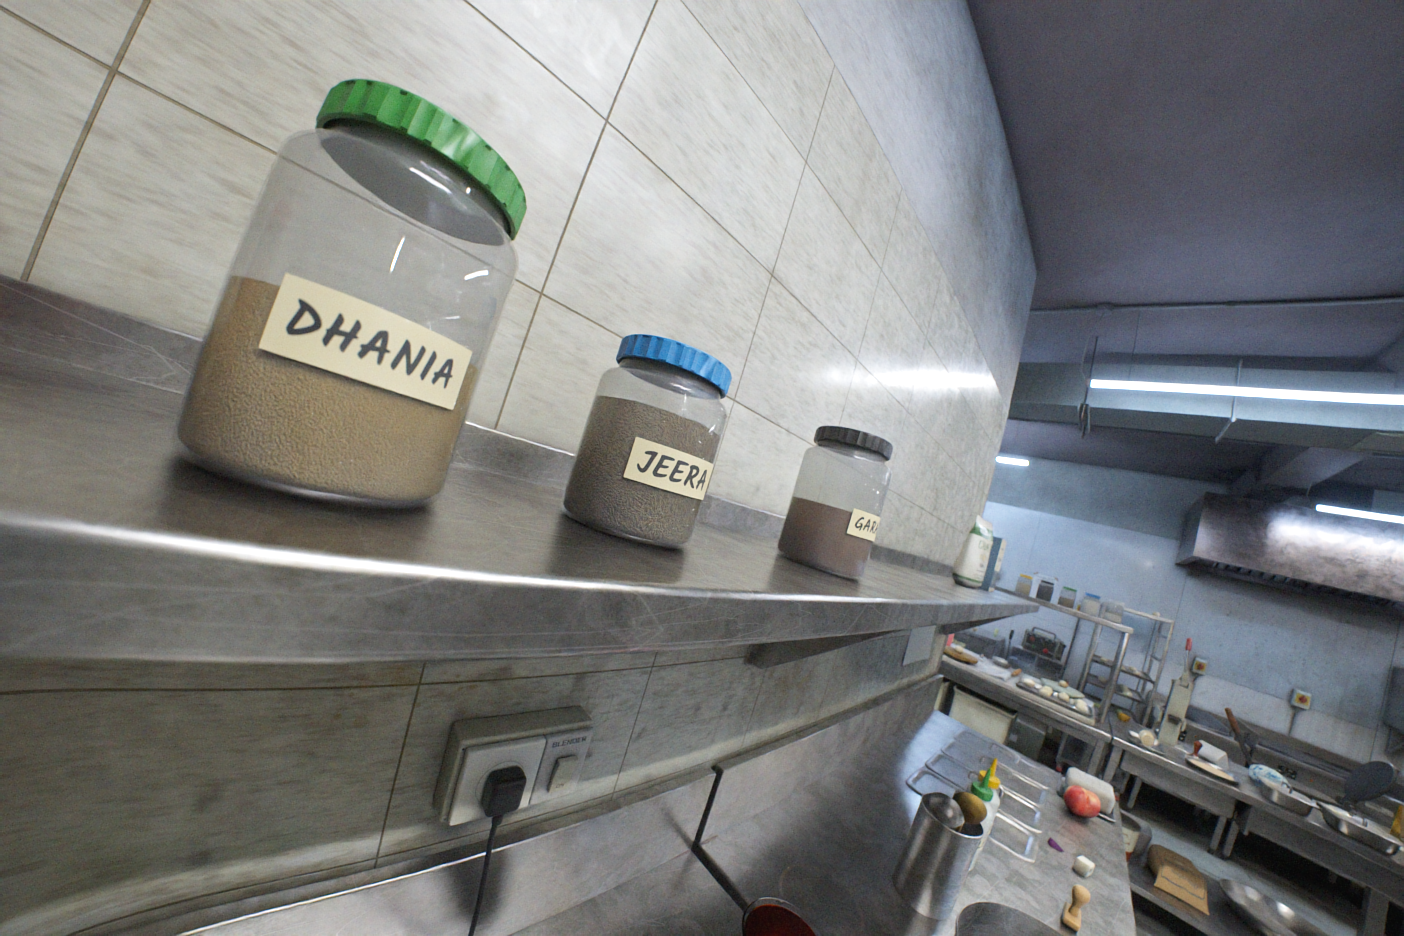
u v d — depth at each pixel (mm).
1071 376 2149
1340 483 2450
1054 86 1053
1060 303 1947
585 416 452
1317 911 2004
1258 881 2150
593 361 447
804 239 645
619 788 580
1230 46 797
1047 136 1202
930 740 1372
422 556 122
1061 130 1166
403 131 136
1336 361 1522
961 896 703
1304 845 1420
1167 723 1966
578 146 394
